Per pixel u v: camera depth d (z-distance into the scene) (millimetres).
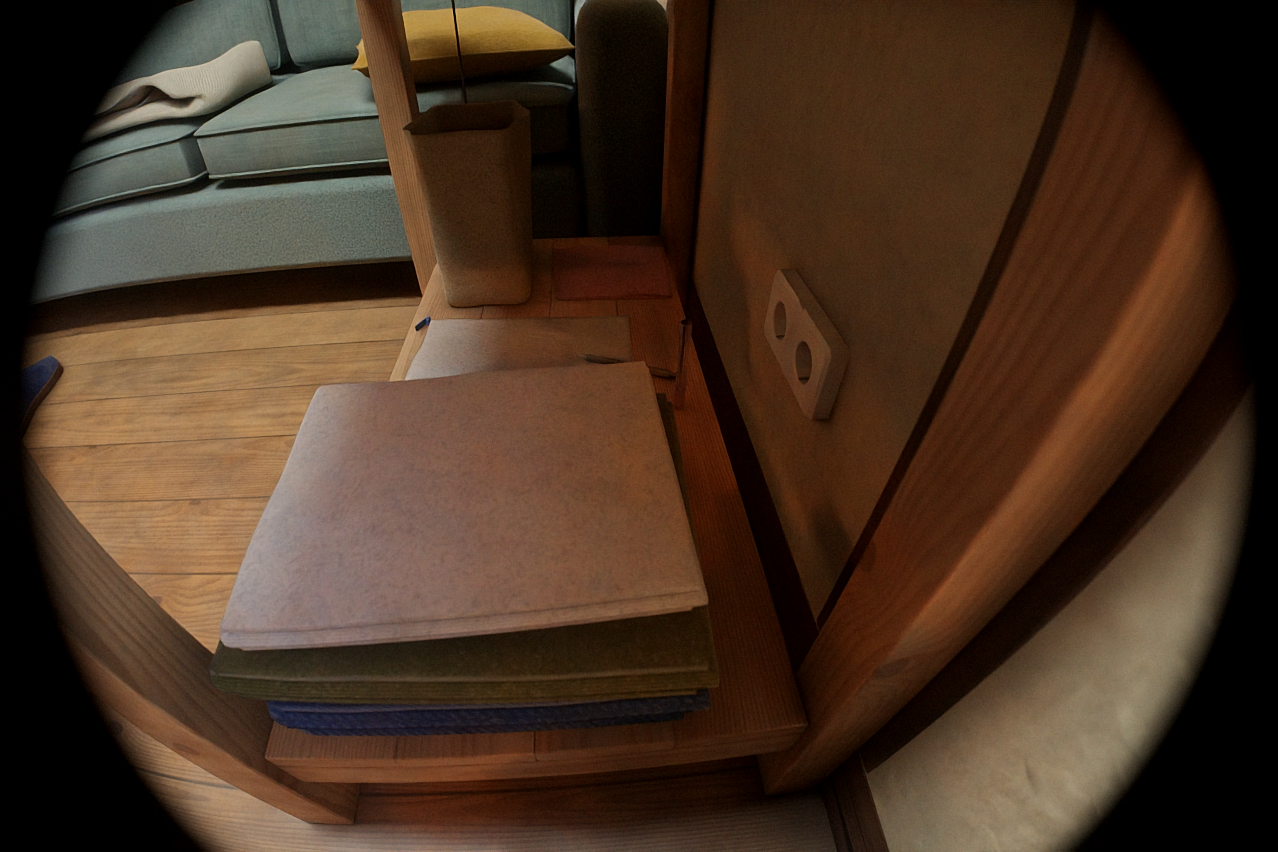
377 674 304
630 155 1015
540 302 849
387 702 330
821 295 482
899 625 269
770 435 644
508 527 348
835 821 478
